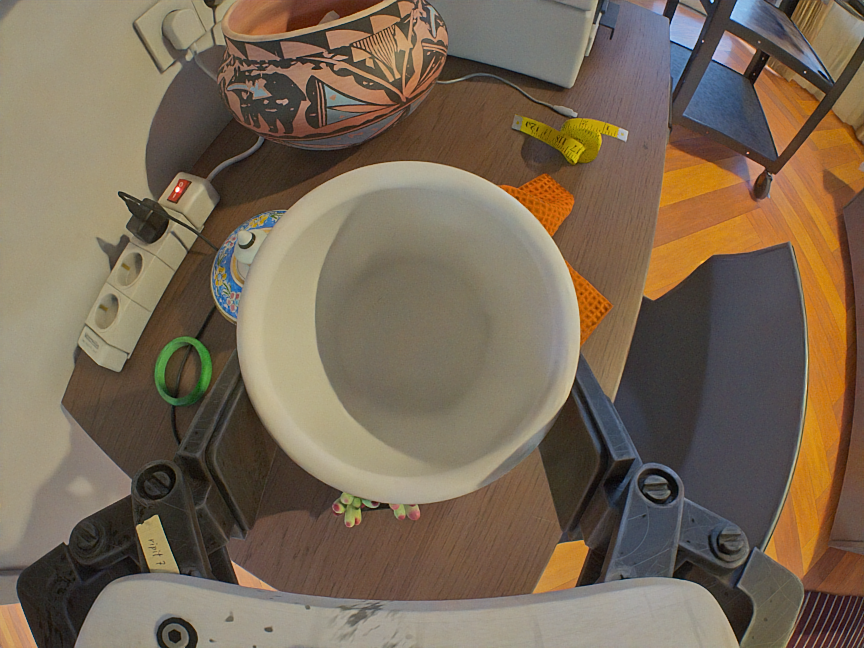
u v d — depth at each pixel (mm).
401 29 283
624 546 55
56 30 186
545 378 90
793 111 1477
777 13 808
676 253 1187
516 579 283
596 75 466
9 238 245
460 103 449
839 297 1089
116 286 347
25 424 314
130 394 351
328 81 283
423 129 436
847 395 954
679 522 57
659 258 1184
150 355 364
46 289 315
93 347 326
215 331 368
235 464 80
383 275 165
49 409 353
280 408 88
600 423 78
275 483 319
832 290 1102
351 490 86
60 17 180
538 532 296
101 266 389
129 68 300
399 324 178
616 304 356
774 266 339
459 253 135
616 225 383
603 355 341
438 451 107
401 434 127
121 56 281
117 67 285
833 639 573
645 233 379
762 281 360
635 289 360
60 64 215
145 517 56
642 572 50
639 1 1808
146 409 345
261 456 97
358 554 297
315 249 106
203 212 398
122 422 341
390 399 164
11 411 290
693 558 57
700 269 496
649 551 54
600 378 335
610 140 423
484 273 134
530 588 280
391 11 263
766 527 232
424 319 178
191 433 72
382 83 295
